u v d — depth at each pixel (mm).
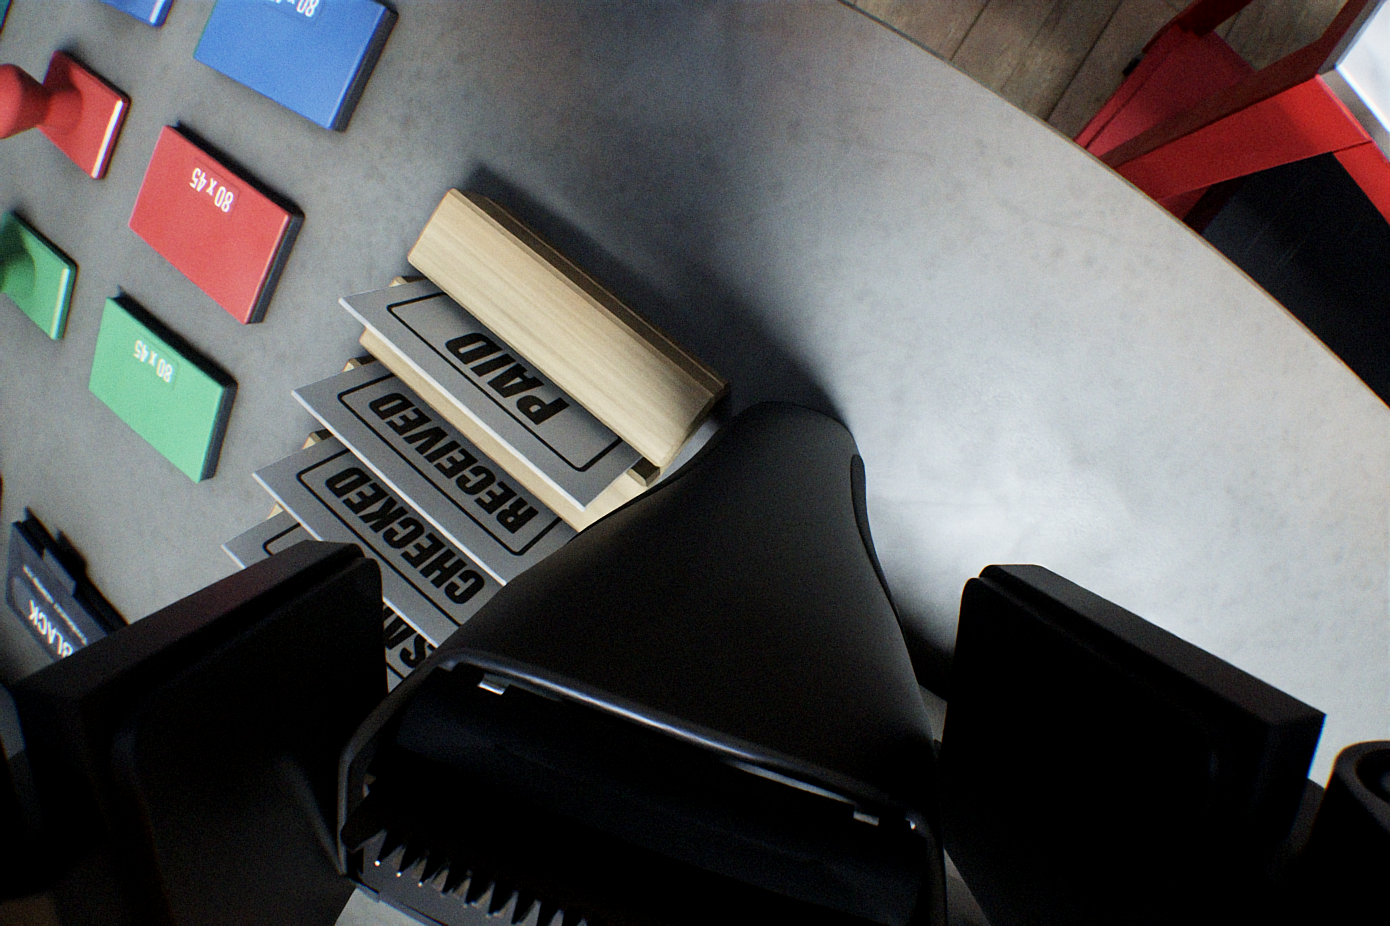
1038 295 189
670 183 202
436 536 210
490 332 197
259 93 222
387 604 215
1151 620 200
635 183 204
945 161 186
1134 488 193
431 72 209
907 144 187
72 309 263
